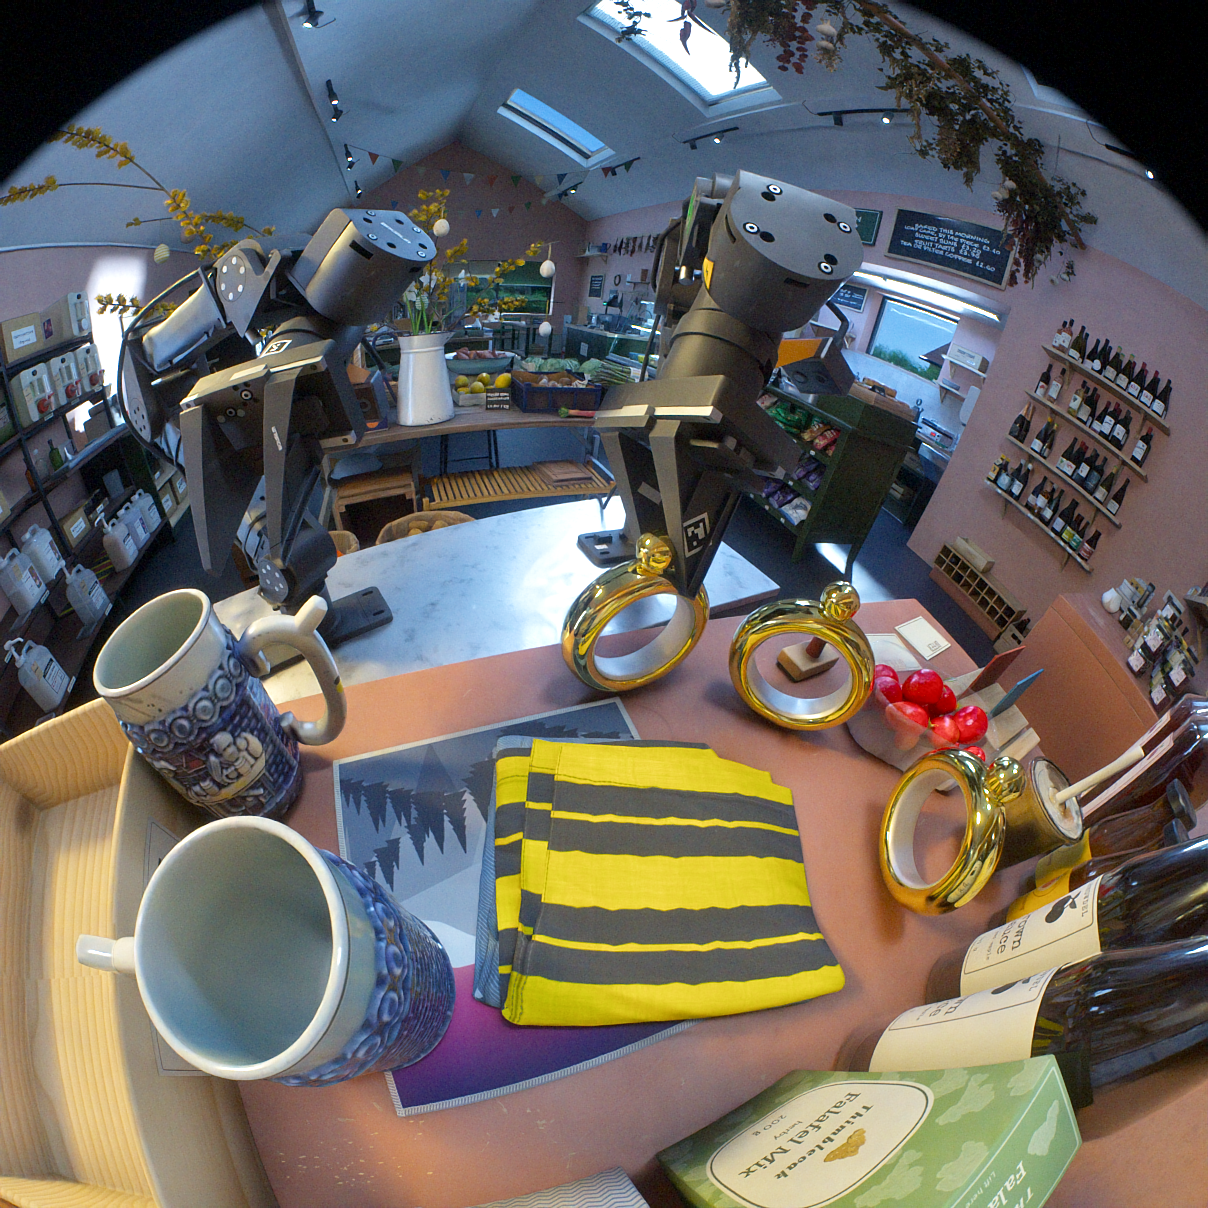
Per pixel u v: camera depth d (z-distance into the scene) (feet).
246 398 0.491
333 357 0.524
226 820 0.316
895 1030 0.510
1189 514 2.293
